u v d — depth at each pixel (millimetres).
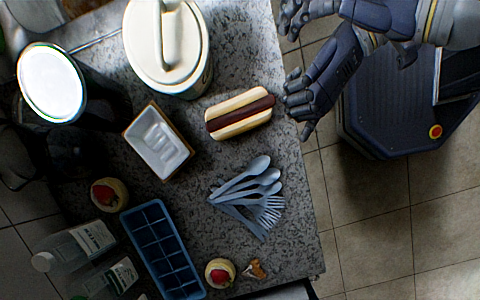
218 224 704
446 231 1527
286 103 463
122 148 633
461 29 293
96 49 557
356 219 1508
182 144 584
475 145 1344
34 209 615
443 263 1607
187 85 471
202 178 658
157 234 706
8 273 519
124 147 632
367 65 1023
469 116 1294
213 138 587
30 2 587
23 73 423
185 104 594
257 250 732
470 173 1398
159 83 469
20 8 557
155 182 664
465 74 898
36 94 435
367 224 1518
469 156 1365
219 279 697
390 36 321
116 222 707
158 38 411
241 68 566
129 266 709
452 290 1680
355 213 1494
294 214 690
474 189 1431
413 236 1542
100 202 632
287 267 751
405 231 1531
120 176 659
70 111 444
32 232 594
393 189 1438
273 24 535
